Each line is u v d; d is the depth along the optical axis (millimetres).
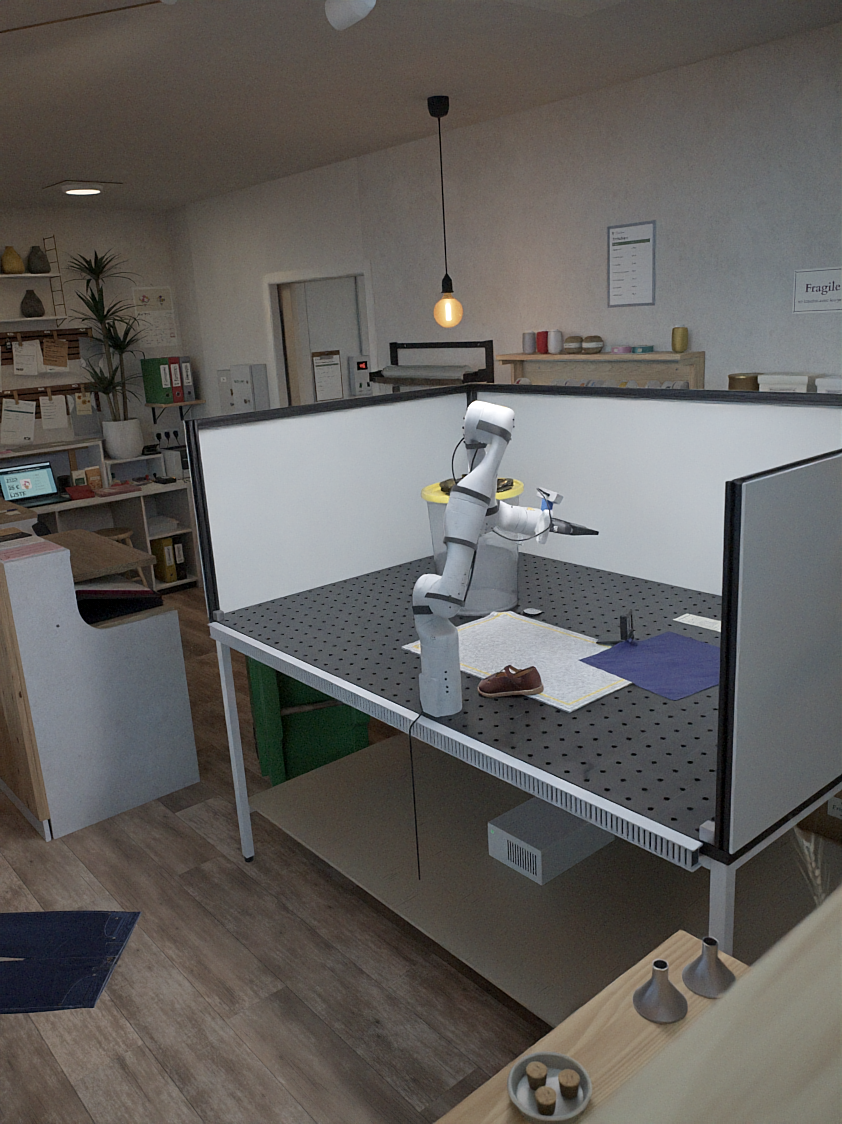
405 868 2731
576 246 3870
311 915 2904
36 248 5917
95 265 6082
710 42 3046
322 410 3103
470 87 3464
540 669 2387
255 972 2665
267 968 2678
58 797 3413
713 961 1240
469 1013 2460
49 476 6108
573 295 3938
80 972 2700
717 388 3508
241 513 3002
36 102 3289
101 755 3496
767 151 3167
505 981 2250
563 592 3021
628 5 2608
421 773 3286
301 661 2564
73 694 3384
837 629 1675
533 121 3902
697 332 3522
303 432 3104
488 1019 2436
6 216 5887
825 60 2960
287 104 3557
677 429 2884
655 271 3606
